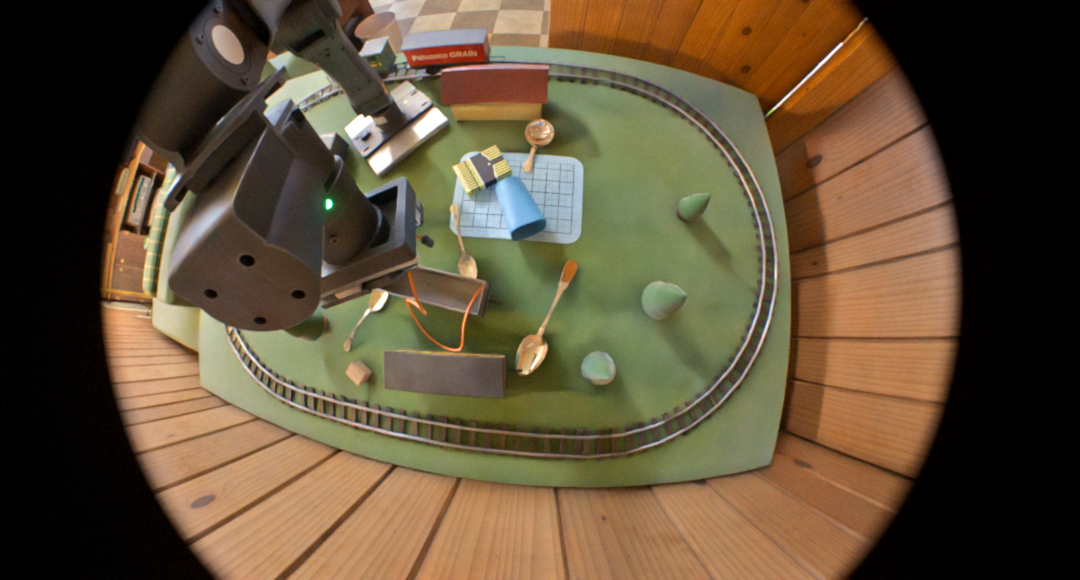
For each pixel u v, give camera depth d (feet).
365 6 3.888
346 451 1.620
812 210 2.102
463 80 1.521
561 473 1.595
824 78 1.552
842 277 1.735
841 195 1.696
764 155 1.831
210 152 0.223
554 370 1.667
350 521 0.959
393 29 4.116
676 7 1.600
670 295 1.372
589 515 1.300
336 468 1.376
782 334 1.676
